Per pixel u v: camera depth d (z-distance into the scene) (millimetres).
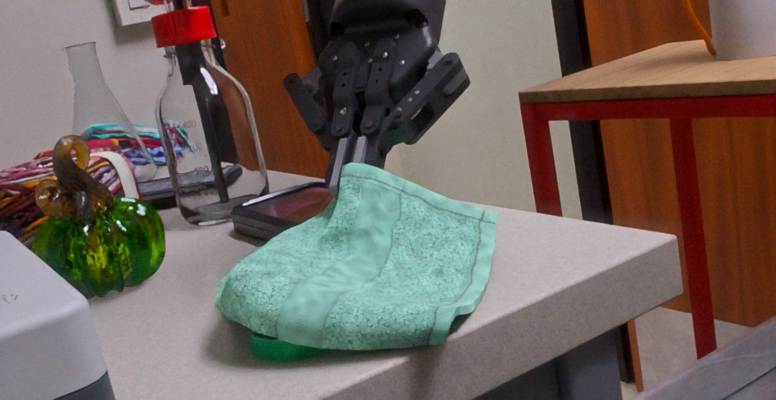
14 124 1324
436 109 525
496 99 2642
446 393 414
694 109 899
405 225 486
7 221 692
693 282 1348
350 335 400
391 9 545
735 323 1804
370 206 487
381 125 519
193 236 726
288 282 424
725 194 1734
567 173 2464
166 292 578
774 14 955
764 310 1736
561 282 454
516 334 434
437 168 3030
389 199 491
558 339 450
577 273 463
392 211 488
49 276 412
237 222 693
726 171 1717
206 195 740
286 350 418
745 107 855
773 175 1633
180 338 483
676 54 1136
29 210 688
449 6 2710
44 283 400
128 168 742
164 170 1138
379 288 448
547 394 475
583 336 460
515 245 532
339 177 505
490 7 2545
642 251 480
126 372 448
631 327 2061
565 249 506
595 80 1042
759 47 965
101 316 553
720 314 1830
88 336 364
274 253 457
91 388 363
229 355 444
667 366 1999
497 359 429
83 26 1365
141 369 448
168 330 501
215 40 1470
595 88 987
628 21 1811
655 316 1985
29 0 1319
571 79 1093
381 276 461
